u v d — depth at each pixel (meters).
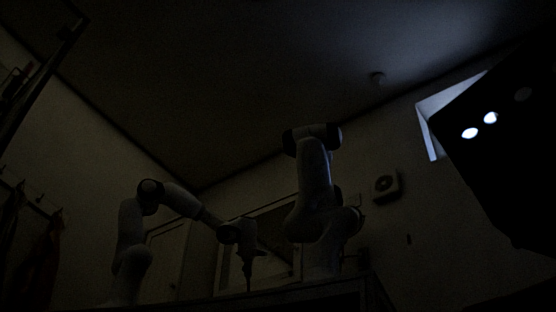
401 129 2.598
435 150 2.595
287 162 3.071
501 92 0.609
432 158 2.414
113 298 1.558
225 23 2.465
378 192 2.345
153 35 2.523
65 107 2.700
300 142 1.517
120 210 1.826
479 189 0.768
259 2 2.364
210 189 3.450
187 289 2.405
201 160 3.284
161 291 2.419
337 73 2.692
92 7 2.371
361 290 1.017
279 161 3.134
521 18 2.306
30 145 2.347
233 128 3.046
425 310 1.803
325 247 1.354
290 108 2.904
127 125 3.053
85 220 2.511
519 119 0.644
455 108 0.652
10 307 1.827
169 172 3.372
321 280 1.083
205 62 2.662
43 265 2.002
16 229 2.058
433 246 1.986
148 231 2.889
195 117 2.984
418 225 2.114
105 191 2.746
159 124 3.038
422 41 2.491
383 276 2.055
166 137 3.126
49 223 2.176
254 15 2.424
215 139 3.125
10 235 1.932
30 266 1.958
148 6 2.380
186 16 2.432
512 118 0.643
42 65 2.088
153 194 1.851
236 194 3.200
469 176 0.743
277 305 1.088
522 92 2.174
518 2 2.232
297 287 1.098
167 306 1.223
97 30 2.489
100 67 2.690
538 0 2.201
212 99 2.869
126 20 2.444
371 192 2.442
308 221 1.440
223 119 2.990
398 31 2.455
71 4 1.842
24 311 1.793
